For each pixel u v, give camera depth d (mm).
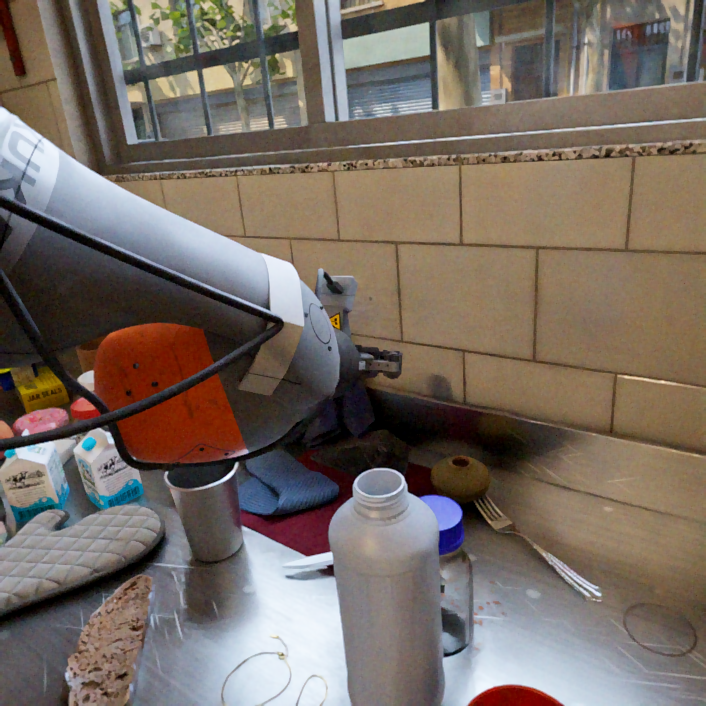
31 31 1123
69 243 287
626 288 653
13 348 291
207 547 683
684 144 576
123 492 821
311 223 884
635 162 606
